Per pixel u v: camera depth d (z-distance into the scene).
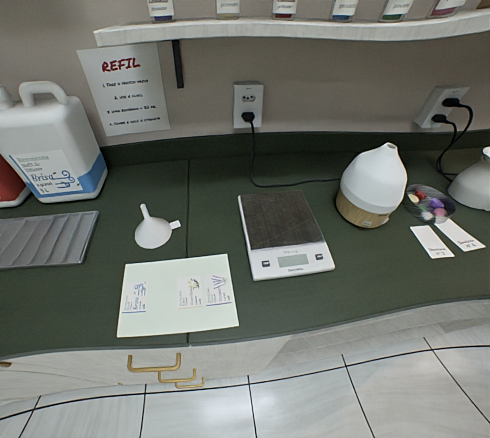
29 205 0.566
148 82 0.539
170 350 0.441
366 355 1.052
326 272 0.429
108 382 0.803
